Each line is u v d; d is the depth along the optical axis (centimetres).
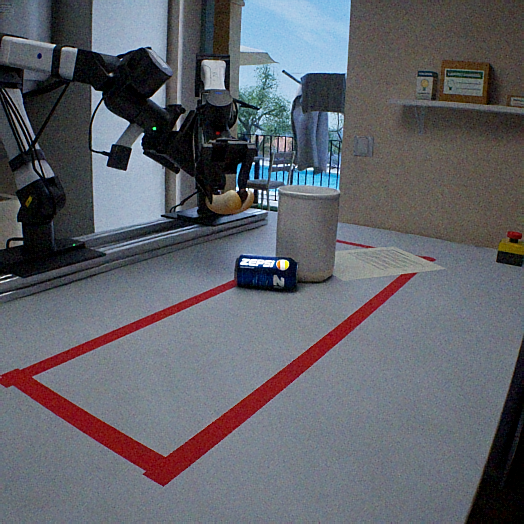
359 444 50.8
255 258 95.3
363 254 124.5
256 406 57.3
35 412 52.7
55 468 44.1
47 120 87.5
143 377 62.2
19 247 100.6
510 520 149.3
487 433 52.6
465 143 182.3
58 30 214.6
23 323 75.2
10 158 89.6
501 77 169.4
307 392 60.8
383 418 55.6
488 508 155.6
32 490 40.8
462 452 49.3
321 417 55.6
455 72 165.1
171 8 240.2
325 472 46.3
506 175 176.7
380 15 187.5
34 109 235.7
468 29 171.3
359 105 201.4
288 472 46.2
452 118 182.7
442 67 167.0
